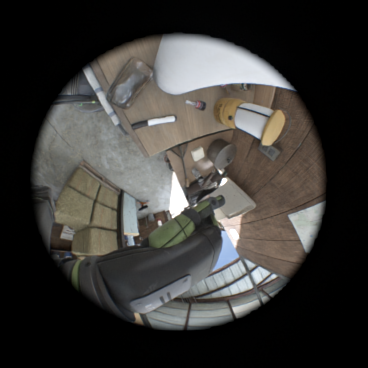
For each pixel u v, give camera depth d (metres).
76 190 0.527
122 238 0.868
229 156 0.372
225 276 1.283
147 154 0.266
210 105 0.192
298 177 0.134
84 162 0.699
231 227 1.045
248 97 0.168
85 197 0.626
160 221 2.692
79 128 0.424
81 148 0.583
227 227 1.213
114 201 1.142
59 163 0.454
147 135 0.216
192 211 0.071
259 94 0.134
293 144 0.121
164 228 0.054
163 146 0.266
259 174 0.372
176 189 2.182
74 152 0.546
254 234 0.527
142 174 1.381
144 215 2.832
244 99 0.177
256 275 0.912
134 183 1.463
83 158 0.678
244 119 0.135
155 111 0.170
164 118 0.183
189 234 0.053
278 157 0.215
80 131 0.453
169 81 0.081
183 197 2.743
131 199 1.671
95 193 0.800
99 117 0.490
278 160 0.220
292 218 0.169
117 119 0.187
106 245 0.611
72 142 0.458
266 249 0.354
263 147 0.253
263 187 0.367
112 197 1.131
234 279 1.135
